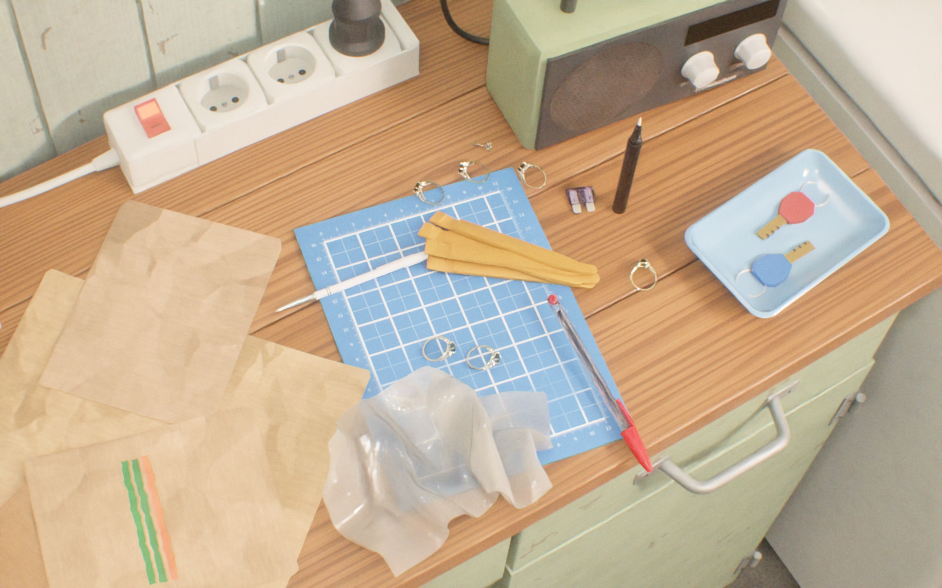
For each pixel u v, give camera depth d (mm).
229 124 1104
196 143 1101
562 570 1240
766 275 1096
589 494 1091
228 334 1055
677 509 1293
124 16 1066
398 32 1151
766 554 1903
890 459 1491
